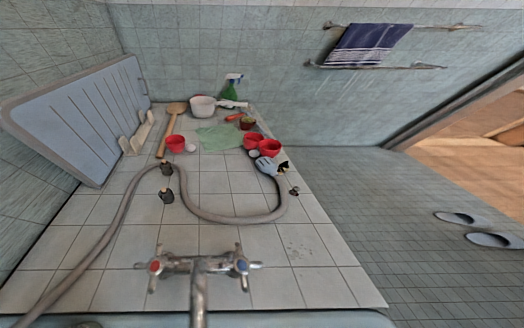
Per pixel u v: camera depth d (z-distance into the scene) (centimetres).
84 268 33.4
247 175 56.5
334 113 120.6
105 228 41.3
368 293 31.6
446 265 77.4
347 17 72.8
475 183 118.8
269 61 88.6
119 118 61.9
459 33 78.4
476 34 78.8
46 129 32.4
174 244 38.4
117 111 60.4
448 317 63.4
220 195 49.7
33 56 38.3
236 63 89.4
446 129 182.7
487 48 84.2
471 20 74.2
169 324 28.1
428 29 76.9
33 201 38.4
